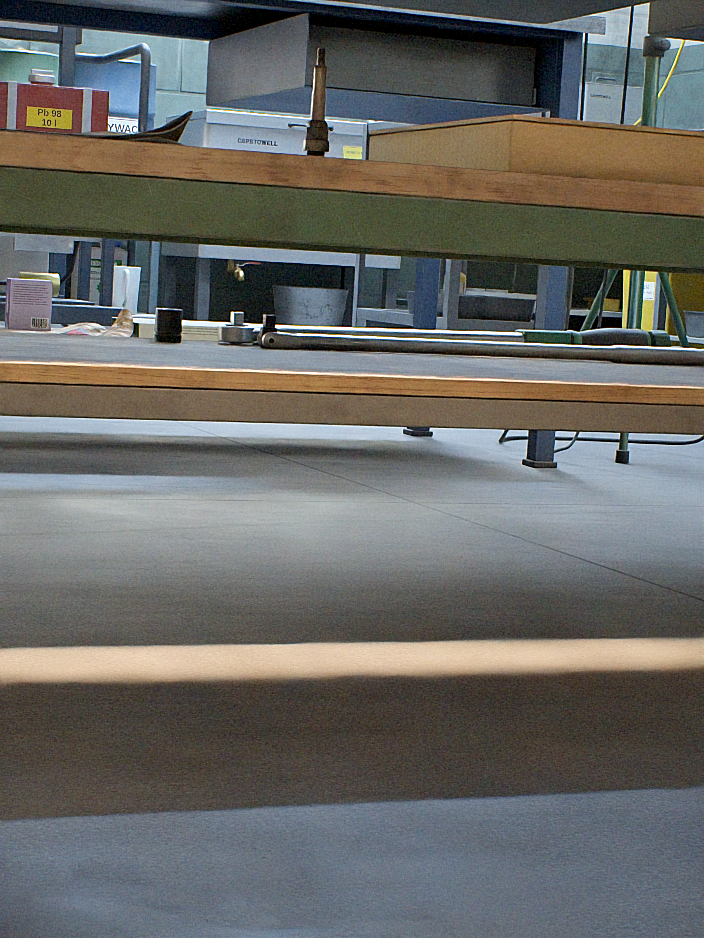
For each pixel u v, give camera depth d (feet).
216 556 7.930
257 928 3.543
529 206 3.723
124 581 7.197
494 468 12.190
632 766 4.889
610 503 10.644
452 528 9.223
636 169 3.857
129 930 3.493
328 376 6.072
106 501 9.471
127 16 13.131
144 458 11.564
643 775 4.806
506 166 3.771
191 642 6.133
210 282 25.820
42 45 24.680
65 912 3.568
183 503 9.567
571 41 12.147
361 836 4.152
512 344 7.963
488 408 6.278
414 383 6.177
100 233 5.300
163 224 3.474
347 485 10.769
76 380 5.792
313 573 7.640
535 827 4.297
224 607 6.782
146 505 9.408
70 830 4.073
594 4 7.644
